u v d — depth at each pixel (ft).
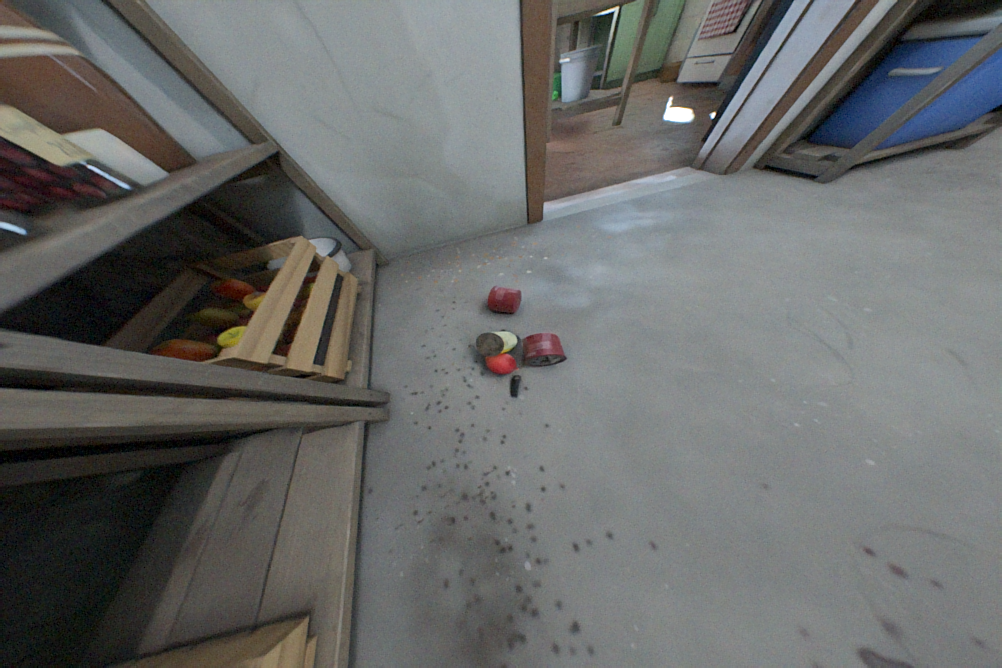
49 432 0.494
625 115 6.012
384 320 2.271
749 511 1.030
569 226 2.861
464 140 2.037
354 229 2.413
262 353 1.024
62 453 0.991
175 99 1.466
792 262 1.917
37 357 0.489
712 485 1.105
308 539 0.979
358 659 0.937
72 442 0.954
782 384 1.338
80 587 0.913
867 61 2.197
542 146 2.208
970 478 0.988
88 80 0.977
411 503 1.253
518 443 1.360
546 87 1.816
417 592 1.032
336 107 1.665
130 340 1.213
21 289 0.507
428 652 0.920
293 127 1.708
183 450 1.234
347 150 1.908
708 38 6.110
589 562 1.007
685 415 1.315
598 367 1.590
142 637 0.866
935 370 1.262
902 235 1.915
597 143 4.853
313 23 1.332
